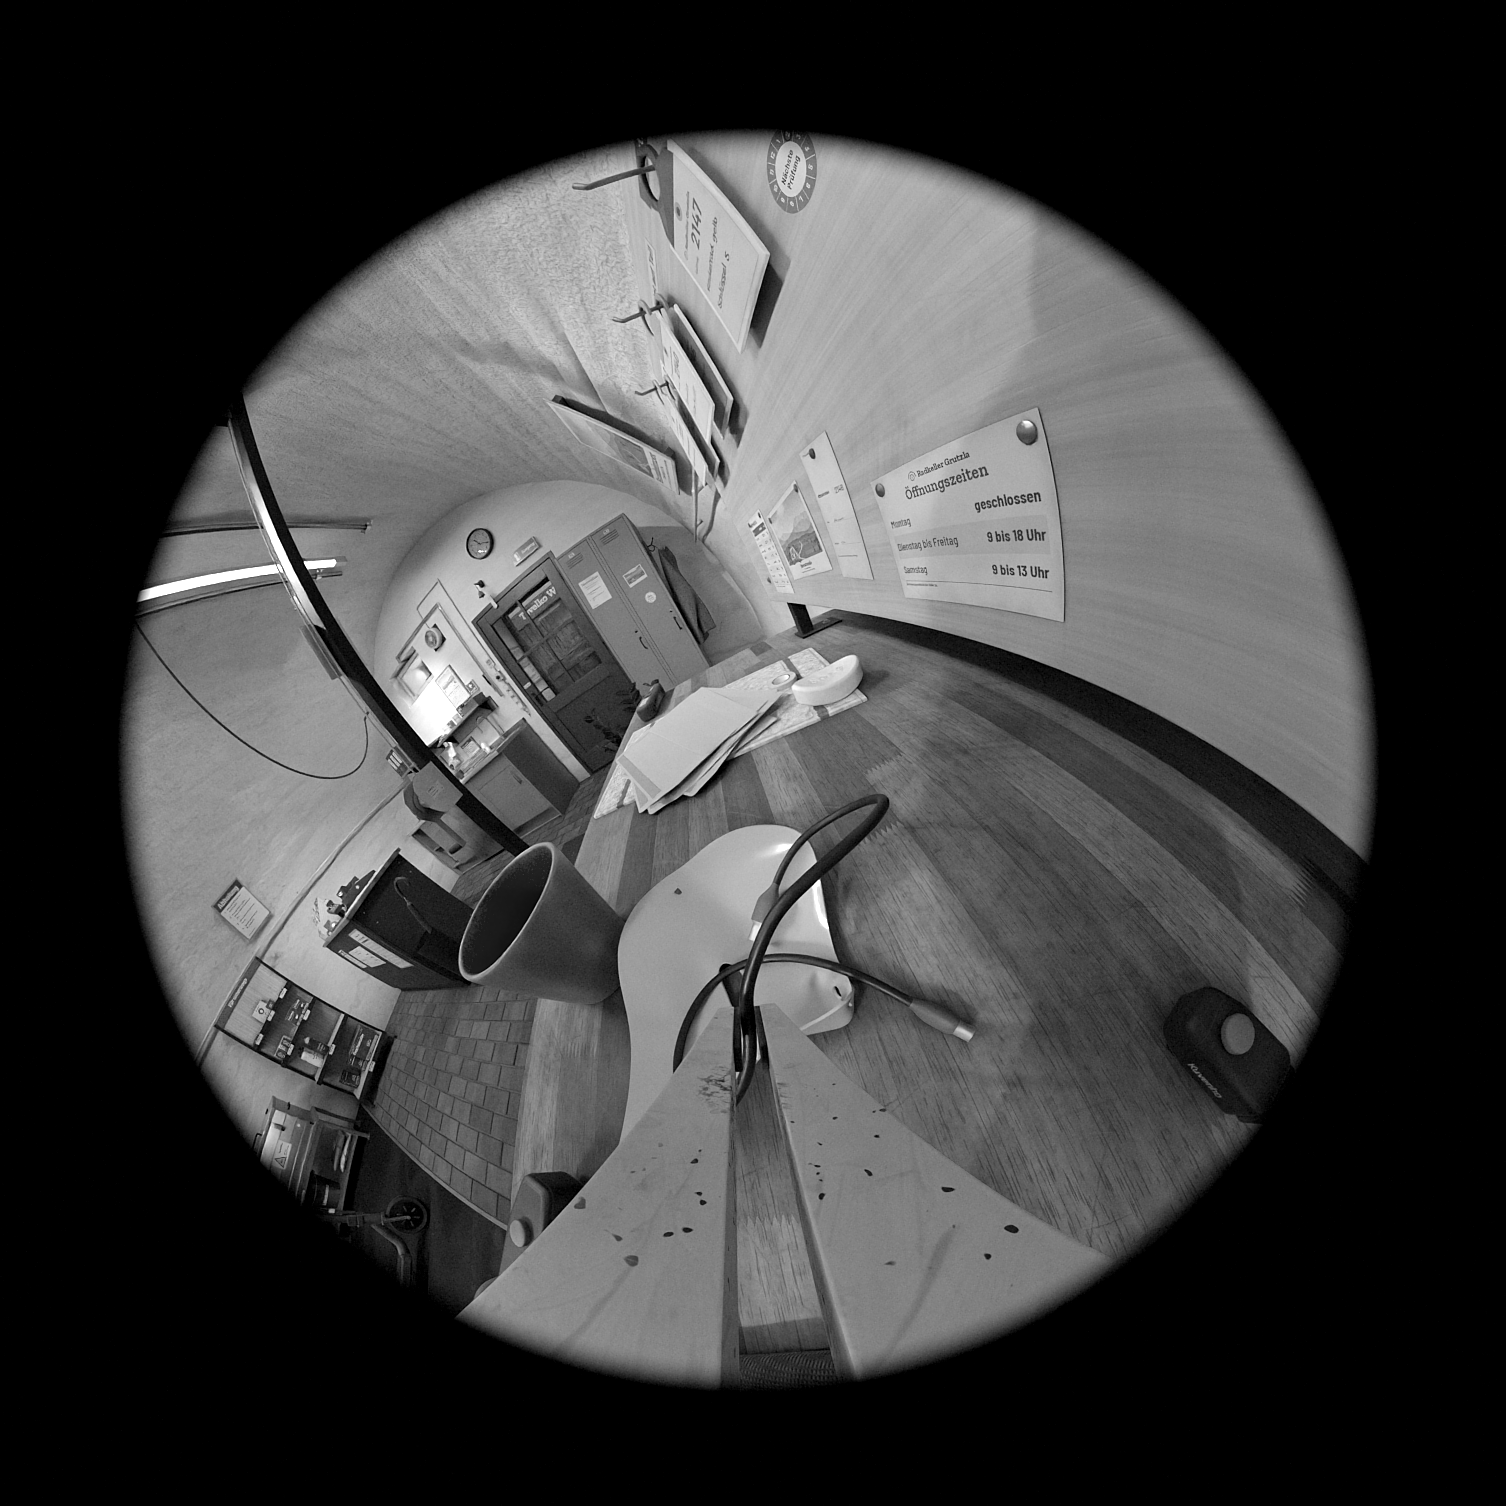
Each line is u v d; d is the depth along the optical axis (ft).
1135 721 0.415
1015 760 0.564
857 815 0.685
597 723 3.200
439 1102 1.925
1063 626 0.285
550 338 0.830
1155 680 0.174
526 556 5.944
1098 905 0.278
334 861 4.395
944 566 0.458
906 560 0.553
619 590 5.930
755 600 6.814
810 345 0.289
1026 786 0.506
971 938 0.373
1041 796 0.470
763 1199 0.175
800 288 0.173
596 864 0.994
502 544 5.624
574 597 6.960
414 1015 3.826
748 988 0.272
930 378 0.200
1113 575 0.175
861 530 0.638
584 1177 0.217
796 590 1.408
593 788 9.020
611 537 5.248
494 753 6.837
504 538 5.554
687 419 1.054
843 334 0.224
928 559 0.487
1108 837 0.331
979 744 0.654
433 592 5.602
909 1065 0.276
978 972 0.329
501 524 5.318
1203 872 0.167
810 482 0.688
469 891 7.793
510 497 4.994
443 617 6.091
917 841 0.560
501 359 0.985
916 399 0.248
